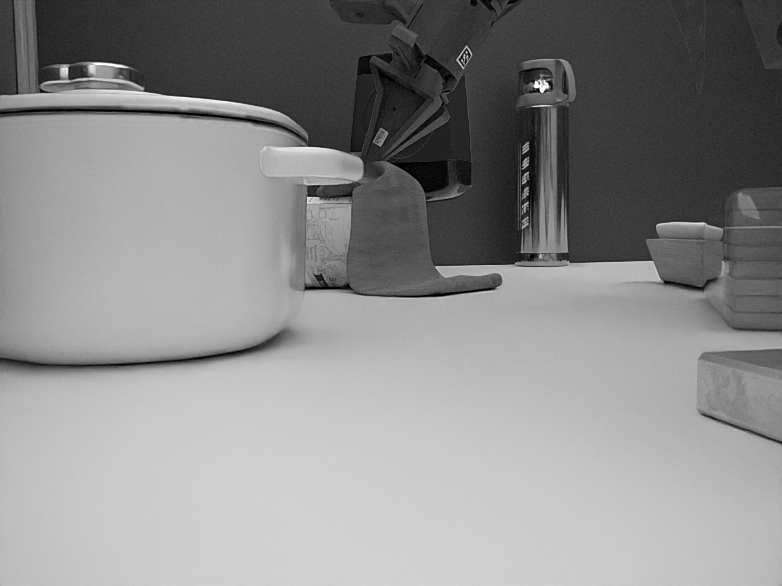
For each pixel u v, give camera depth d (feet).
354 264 1.919
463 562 0.348
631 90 3.478
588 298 1.672
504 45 3.326
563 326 1.193
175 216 0.844
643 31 3.468
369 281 1.914
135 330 0.845
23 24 2.846
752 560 0.346
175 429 0.594
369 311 1.463
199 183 0.853
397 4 2.031
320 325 1.251
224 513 0.413
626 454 0.511
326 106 3.173
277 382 0.776
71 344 0.842
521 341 1.038
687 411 0.628
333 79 3.171
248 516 0.408
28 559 0.358
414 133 2.071
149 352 0.868
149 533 0.387
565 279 2.325
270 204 0.931
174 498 0.438
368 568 0.343
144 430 0.592
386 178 1.951
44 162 0.809
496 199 3.372
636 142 3.503
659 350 0.945
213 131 0.856
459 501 0.426
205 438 0.566
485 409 0.645
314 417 0.626
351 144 2.747
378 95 2.002
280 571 0.341
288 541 0.374
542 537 0.375
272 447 0.540
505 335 1.100
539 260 3.111
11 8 2.799
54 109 0.803
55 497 0.442
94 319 0.833
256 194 0.908
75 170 0.810
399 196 1.984
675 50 3.512
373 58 1.959
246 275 0.907
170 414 0.644
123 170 0.819
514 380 0.769
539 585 0.324
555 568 0.340
